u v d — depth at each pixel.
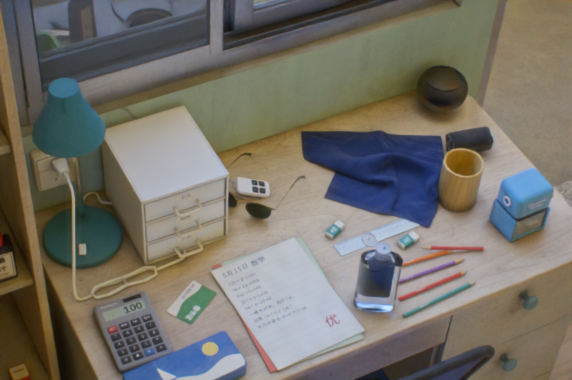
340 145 2.412
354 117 2.475
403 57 2.456
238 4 2.212
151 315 2.068
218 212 2.164
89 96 2.145
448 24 2.452
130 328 2.047
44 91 2.080
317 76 2.368
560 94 3.650
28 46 1.995
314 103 2.422
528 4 3.963
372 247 2.225
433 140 2.436
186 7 2.111
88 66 2.096
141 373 1.965
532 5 3.961
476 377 2.417
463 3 2.429
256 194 2.285
